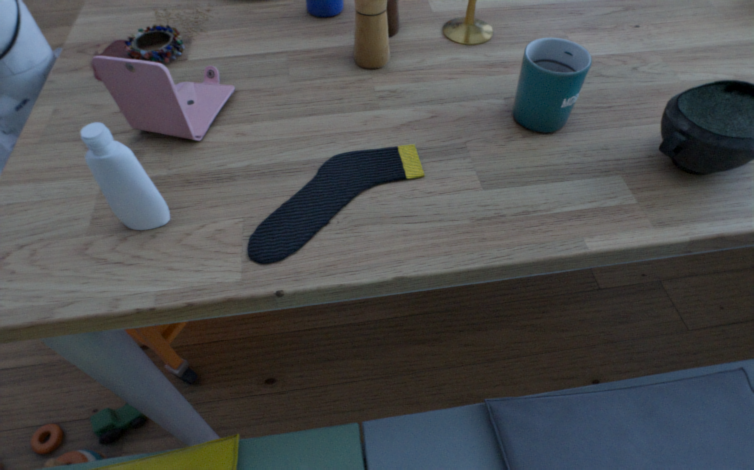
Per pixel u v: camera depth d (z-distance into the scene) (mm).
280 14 832
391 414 1133
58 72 729
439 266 506
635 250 525
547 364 1207
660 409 657
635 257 538
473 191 572
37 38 740
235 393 1165
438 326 1275
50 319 469
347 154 606
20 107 769
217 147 621
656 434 635
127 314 476
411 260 511
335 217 548
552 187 575
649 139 628
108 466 630
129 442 1094
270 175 589
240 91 695
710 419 648
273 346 1241
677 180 582
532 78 582
